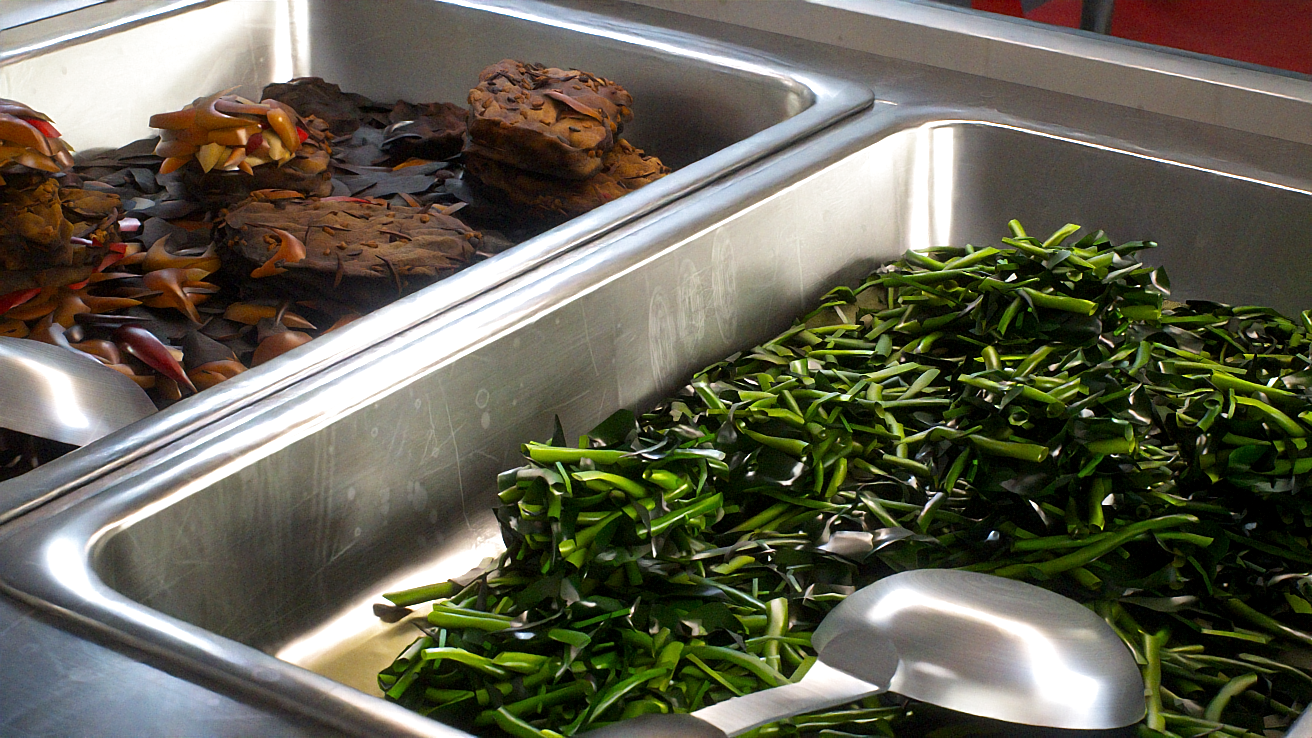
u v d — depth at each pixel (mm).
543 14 1152
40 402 777
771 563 754
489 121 1022
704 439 751
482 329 806
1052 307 846
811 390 821
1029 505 768
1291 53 2675
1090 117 1049
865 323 950
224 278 965
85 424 786
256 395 755
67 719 588
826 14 1130
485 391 806
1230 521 787
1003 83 1089
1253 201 974
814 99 1051
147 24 1123
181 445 727
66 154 946
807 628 725
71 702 595
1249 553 778
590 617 702
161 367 893
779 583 748
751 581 751
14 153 928
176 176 1059
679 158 1110
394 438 770
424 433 782
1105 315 849
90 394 793
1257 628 740
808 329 936
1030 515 765
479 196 1059
